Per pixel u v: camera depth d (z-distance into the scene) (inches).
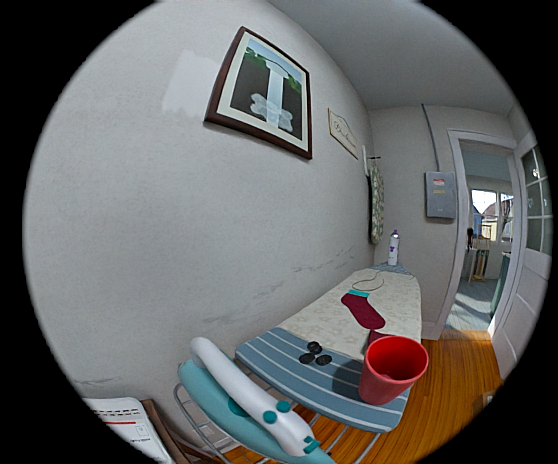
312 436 2.61
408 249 51.83
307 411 24.05
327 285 29.55
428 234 46.40
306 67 20.76
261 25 11.37
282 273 19.83
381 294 22.11
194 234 11.72
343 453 8.86
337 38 21.16
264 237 17.32
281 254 19.46
